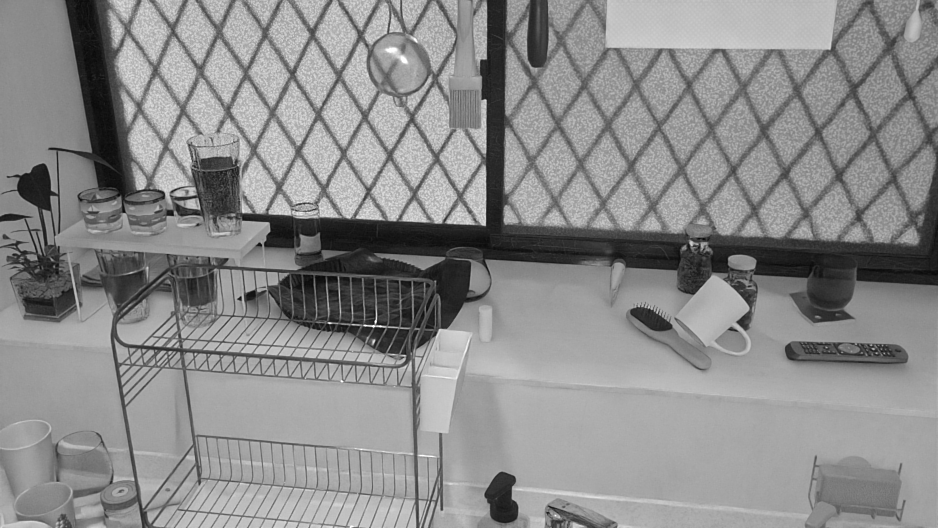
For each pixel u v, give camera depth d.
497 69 1.699
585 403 1.405
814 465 1.367
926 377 1.406
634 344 1.507
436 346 1.321
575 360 1.459
